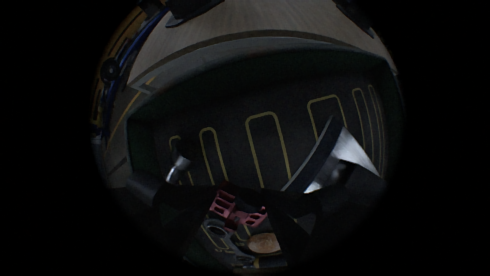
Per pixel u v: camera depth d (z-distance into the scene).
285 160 0.096
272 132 0.103
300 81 0.108
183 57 0.156
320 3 0.136
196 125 0.112
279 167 0.096
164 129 0.117
